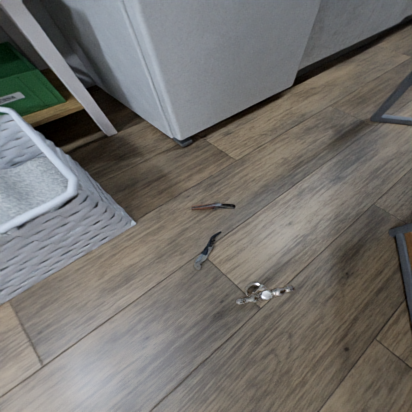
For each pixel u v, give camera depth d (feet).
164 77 1.530
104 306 1.517
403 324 1.459
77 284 1.597
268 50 1.978
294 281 1.609
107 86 2.562
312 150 2.346
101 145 2.383
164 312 1.497
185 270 1.652
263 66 2.107
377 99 2.856
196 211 1.933
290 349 1.384
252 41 1.779
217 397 1.259
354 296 1.554
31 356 1.363
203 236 1.803
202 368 1.331
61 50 2.514
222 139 2.438
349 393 1.269
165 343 1.401
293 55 2.272
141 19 1.183
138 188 2.069
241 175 2.157
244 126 2.559
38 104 1.945
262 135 2.475
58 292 1.567
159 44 1.335
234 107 2.327
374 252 1.730
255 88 2.300
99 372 1.320
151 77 1.640
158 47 1.345
